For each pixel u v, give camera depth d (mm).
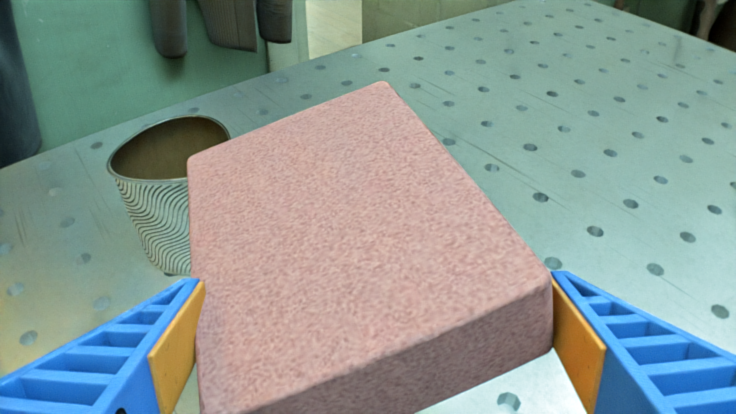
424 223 116
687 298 317
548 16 735
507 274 99
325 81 567
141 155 351
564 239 365
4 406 70
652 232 367
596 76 572
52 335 304
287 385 93
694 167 431
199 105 532
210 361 101
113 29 824
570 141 465
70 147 477
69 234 379
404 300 101
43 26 753
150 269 350
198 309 111
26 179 438
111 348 87
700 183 413
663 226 372
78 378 78
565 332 101
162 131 357
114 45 838
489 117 500
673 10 1992
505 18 719
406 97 534
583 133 476
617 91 543
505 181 420
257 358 99
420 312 98
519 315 98
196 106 531
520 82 559
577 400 266
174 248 330
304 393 93
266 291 113
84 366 86
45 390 78
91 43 813
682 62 609
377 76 574
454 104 525
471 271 102
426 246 110
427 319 96
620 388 78
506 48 633
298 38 1049
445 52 624
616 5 1619
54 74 800
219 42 815
